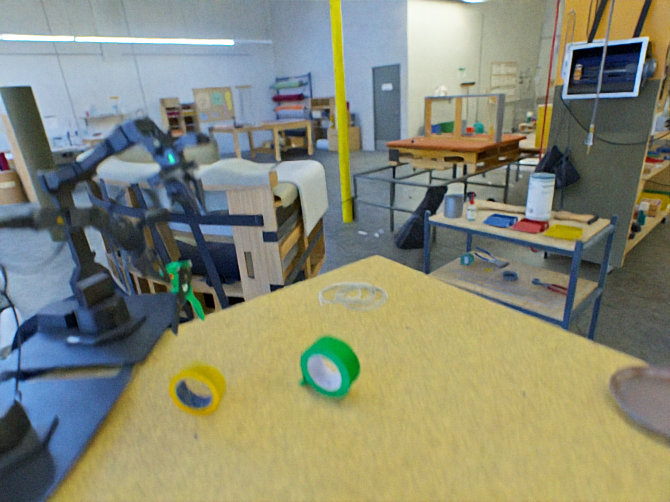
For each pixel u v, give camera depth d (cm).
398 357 97.6
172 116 1083.3
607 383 84.7
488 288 204.7
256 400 87.0
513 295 196.2
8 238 537.0
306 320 116.5
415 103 975.7
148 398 89.9
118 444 78.2
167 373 97.8
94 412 83.1
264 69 1271.5
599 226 183.4
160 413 85.3
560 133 315.9
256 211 167.1
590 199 313.9
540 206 193.9
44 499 65.2
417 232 400.1
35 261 446.2
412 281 135.2
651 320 262.5
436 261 373.4
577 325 262.8
